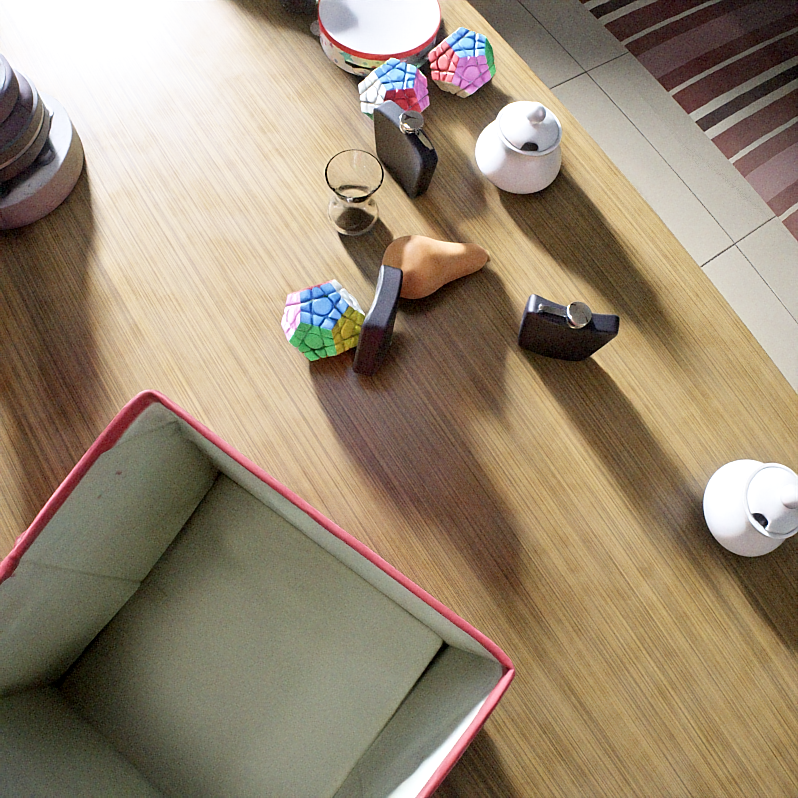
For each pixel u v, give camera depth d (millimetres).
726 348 765
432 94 840
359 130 817
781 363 1607
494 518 693
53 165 726
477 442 714
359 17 814
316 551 625
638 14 1905
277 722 583
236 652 610
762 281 1671
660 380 748
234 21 857
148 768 572
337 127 816
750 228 1714
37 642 500
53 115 745
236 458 409
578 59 1837
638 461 720
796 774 632
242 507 649
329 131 814
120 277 742
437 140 820
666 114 1803
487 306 760
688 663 661
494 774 621
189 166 788
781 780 630
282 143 805
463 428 718
